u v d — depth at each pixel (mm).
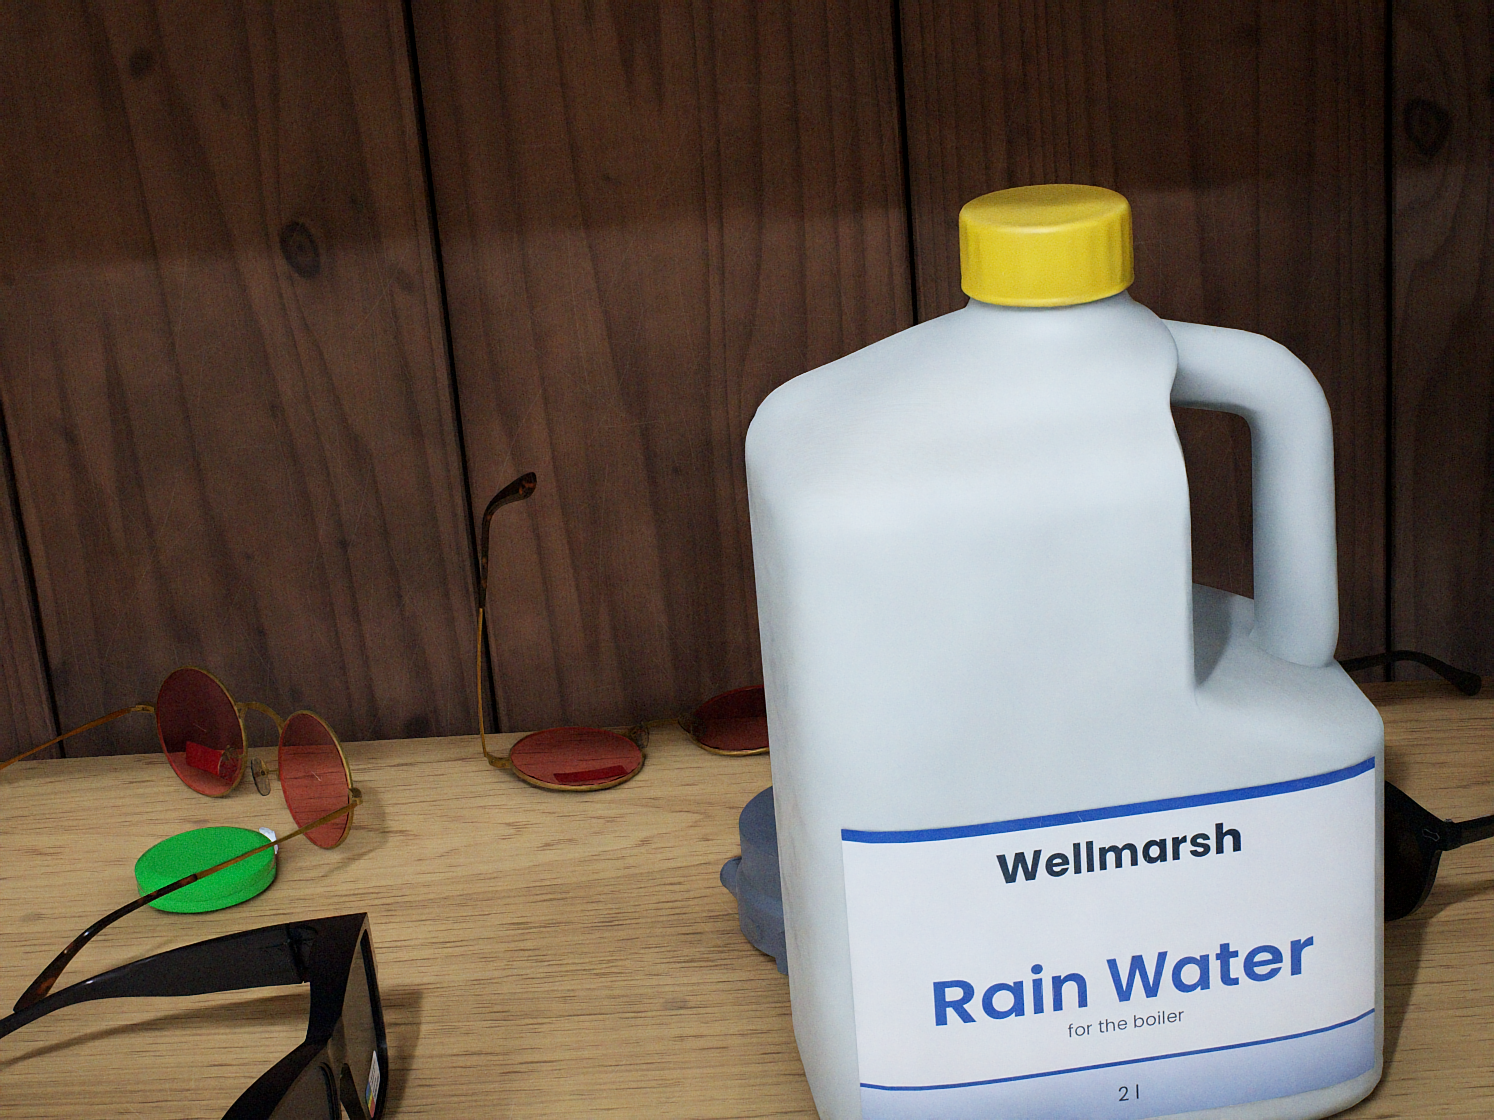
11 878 1065
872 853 796
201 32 1118
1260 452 826
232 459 1183
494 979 968
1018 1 1104
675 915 1000
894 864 797
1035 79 1115
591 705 1219
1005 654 776
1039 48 1110
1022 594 771
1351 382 1156
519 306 1155
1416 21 1102
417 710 1222
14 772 1152
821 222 1138
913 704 779
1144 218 1134
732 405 1168
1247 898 813
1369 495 1173
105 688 1223
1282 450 821
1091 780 793
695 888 1017
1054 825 796
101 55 1123
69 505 1193
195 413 1176
